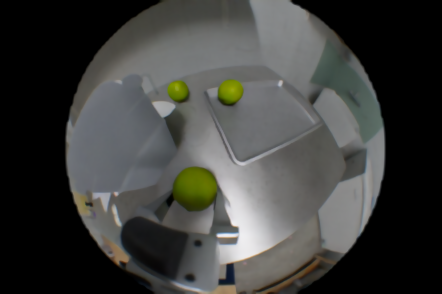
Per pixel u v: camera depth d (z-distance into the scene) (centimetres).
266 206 15.1
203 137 21.1
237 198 16.0
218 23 16.1
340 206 37.7
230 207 15.3
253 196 16.0
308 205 14.0
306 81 57.3
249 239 12.5
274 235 12.3
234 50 30.9
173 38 17.1
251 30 20.5
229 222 8.0
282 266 45.1
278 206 14.9
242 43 27.6
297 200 14.9
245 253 11.1
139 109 6.5
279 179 17.0
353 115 39.6
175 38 17.5
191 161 18.9
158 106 14.6
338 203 41.9
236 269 53.2
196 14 9.3
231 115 23.4
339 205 39.6
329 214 51.4
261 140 20.4
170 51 22.1
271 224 13.5
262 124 22.2
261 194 16.1
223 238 6.4
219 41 25.1
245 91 27.7
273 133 21.1
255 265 54.5
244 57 35.5
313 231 63.4
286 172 17.5
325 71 41.4
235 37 24.2
